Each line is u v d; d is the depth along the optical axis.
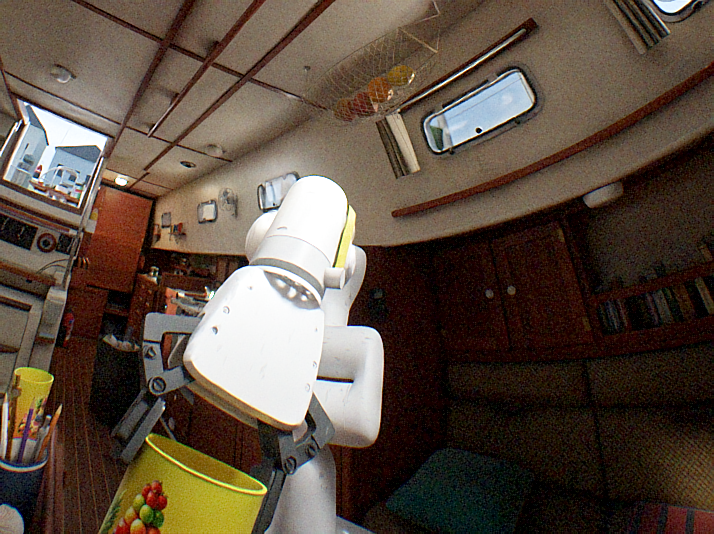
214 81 1.371
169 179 2.745
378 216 1.035
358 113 0.855
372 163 1.161
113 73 1.392
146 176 2.777
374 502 0.283
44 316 1.100
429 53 1.123
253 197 1.769
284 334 0.156
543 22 0.787
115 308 2.487
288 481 0.165
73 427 0.667
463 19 1.040
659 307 0.345
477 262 0.865
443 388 0.614
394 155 0.973
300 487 0.157
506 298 0.695
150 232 3.454
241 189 1.916
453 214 0.810
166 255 3.422
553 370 0.428
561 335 0.485
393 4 1.012
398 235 0.933
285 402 0.112
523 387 0.443
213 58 1.126
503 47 0.860
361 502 0.280
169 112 1.471
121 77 1.411
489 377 0.536
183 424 0.827
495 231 0.891
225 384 0.112
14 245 1.514
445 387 0.619
